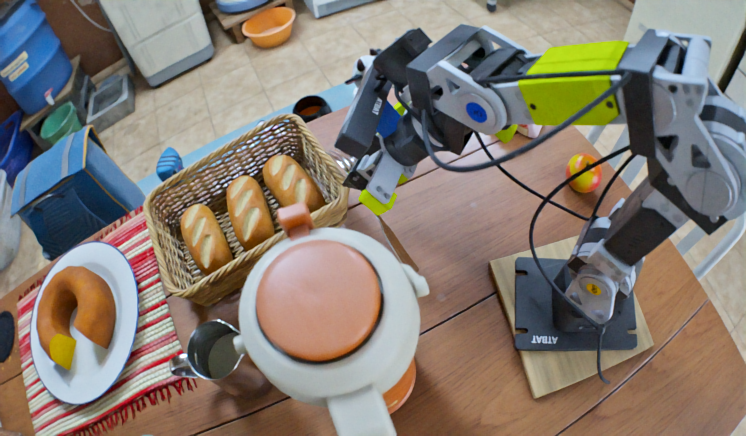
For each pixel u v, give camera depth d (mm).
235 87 1966
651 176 261
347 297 250
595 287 385
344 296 250
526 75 262
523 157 654
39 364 492
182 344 533
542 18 2132
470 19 2131
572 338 482
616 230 327
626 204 348
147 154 1793
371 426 238
